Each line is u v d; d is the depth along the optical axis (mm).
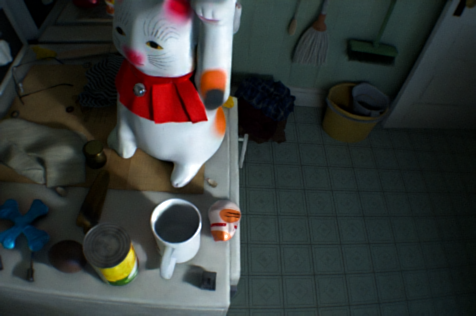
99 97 809
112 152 739
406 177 1940
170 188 704
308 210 1758
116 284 572
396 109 2003
